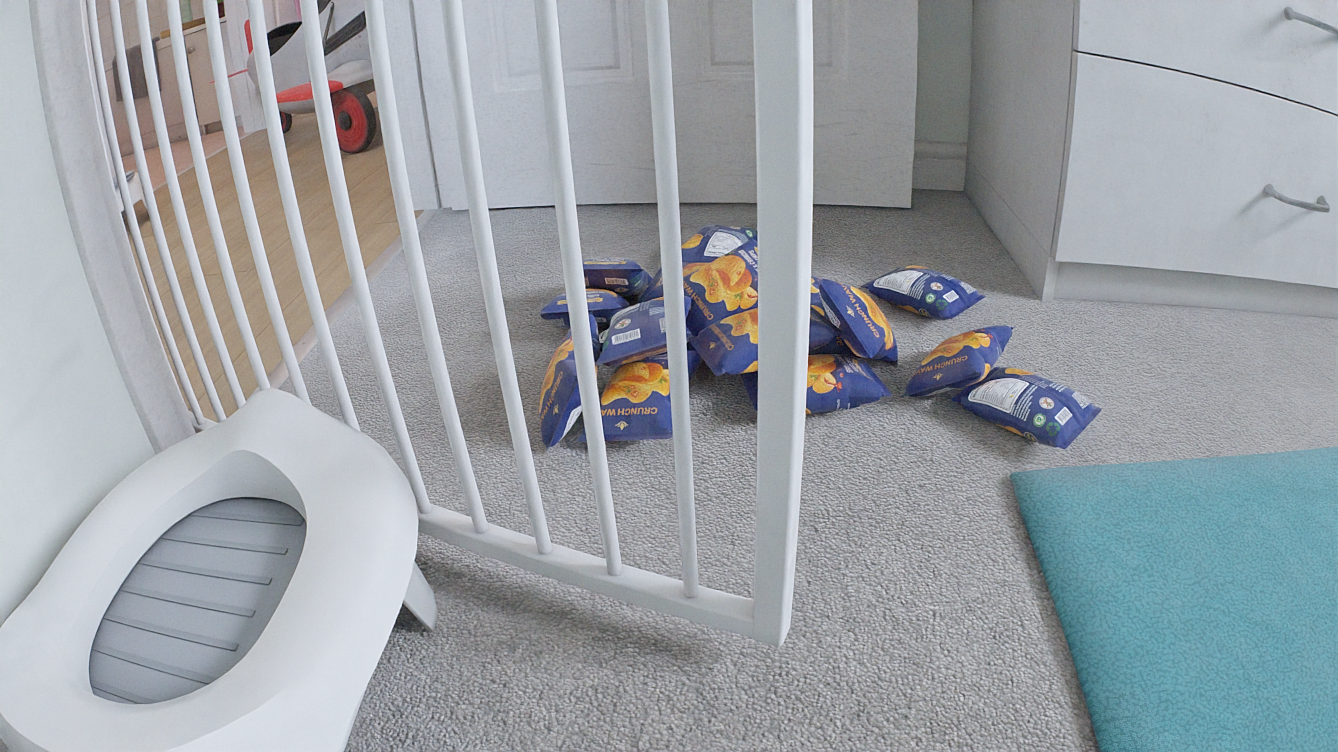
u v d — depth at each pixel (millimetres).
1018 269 1066
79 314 498
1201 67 734
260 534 454
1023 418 699
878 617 557
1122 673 465
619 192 1322
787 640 546
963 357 745
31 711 249
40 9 366
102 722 258
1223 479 625
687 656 539
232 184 1859
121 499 441
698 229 1227
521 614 579
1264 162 784
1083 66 771
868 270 1072
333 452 477
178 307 624
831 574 599
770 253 352
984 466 697
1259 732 386
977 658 512
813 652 534
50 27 385
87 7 465
